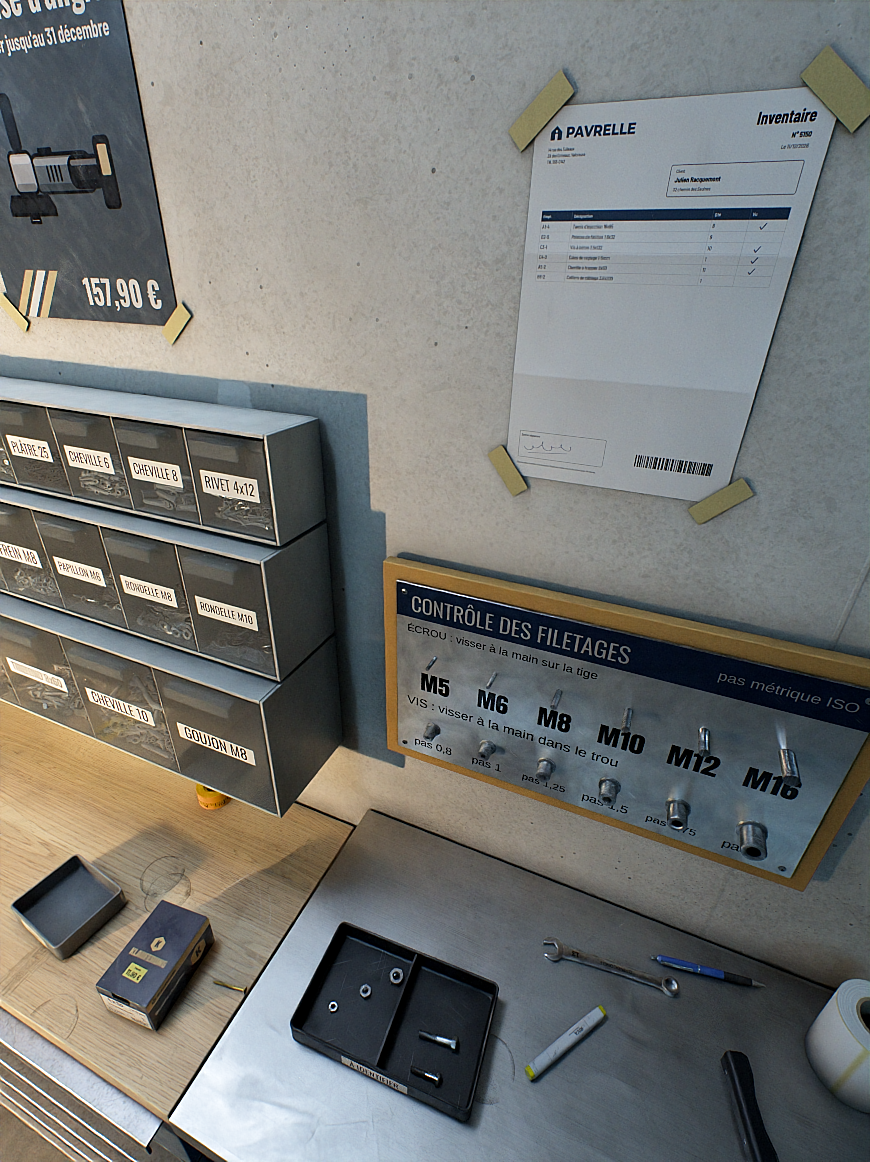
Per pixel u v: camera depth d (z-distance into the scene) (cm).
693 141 40.9
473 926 76.7
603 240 45.7
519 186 46.5
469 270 50.9
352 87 48.2
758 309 43.7
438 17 43.7
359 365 59.3
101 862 89.9
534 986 70.3
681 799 63.8
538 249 47.8
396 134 48.4
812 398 45.0
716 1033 66.4
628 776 65.4
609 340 48.8
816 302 42.3
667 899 75.9
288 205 54.8
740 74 38.6
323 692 78.3
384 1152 56.6
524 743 69.5
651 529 54.7
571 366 50.8
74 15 54.6
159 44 52.9
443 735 74.6
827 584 50.7
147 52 53.6
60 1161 118.8
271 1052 63.6
